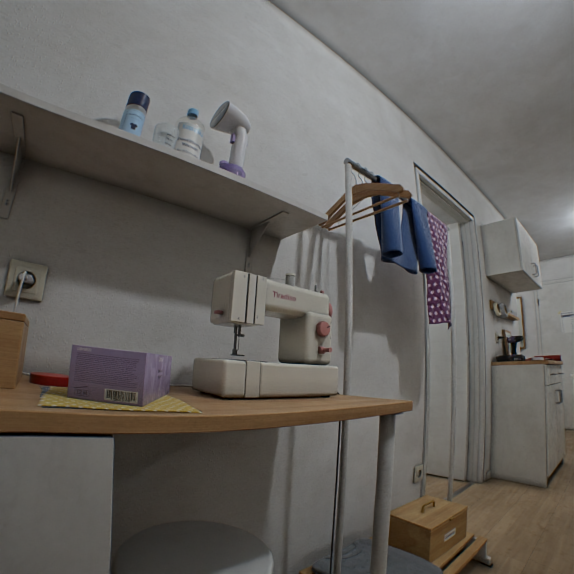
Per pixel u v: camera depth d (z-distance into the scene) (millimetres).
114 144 610
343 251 1311
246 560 509
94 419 310
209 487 821
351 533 1131
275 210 897
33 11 675
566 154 2066
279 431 996
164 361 527
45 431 277
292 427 1030
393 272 1528
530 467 1910
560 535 1270
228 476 862
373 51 1503
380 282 1446
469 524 1415
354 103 1557
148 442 743
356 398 744
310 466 1053
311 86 1354
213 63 1026
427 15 1275
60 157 642
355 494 1173
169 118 898
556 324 3947
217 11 1068
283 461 988
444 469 2179
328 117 1393
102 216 750
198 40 997
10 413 260
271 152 1140
